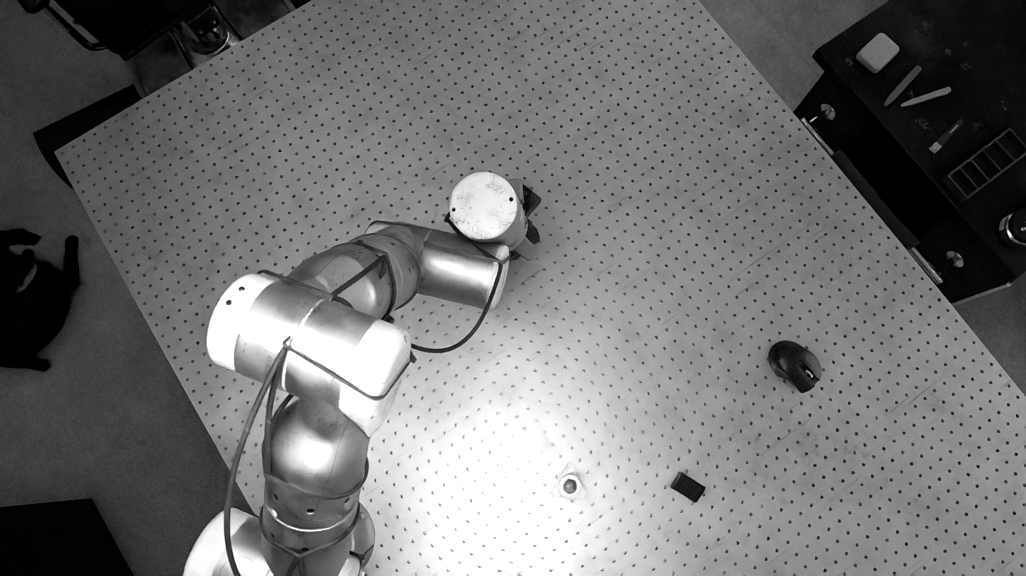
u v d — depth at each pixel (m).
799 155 1.455
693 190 1.437
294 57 1.507
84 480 2.136
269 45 1.514
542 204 1.430
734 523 1.287
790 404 1.337
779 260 1.403
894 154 1.513
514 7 1.535
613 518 1.290
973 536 1.281
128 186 1.439
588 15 1.530
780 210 1.427
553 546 1.278
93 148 1.459
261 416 1.332
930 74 1.517
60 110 2.424
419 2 1.538
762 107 1.480
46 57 2.472
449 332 1.369
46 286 2.139
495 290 1.016
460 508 1.305
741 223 1.421
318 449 0.711
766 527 1.286
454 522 1.288
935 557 1.272
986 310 2.260
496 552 1.276
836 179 1.443
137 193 1.435
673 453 1.316
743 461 1.313
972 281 1.533
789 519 1.289
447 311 1.379
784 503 1.295
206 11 1.945
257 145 1.460
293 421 0.724
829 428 1.327
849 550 1.276
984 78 1.515
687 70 1.500
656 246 1.409
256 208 1.428
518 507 1.294
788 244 1.416
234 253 1.406
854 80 1.513
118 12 1.719
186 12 1.897
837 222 1.421
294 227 1.418
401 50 1.511
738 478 1.306
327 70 1.500
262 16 2.474
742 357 1.358
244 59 1.506
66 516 1.958
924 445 1.319
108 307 2.262
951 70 1.519
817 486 1.302
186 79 1.495
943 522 1.287
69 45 2.483
